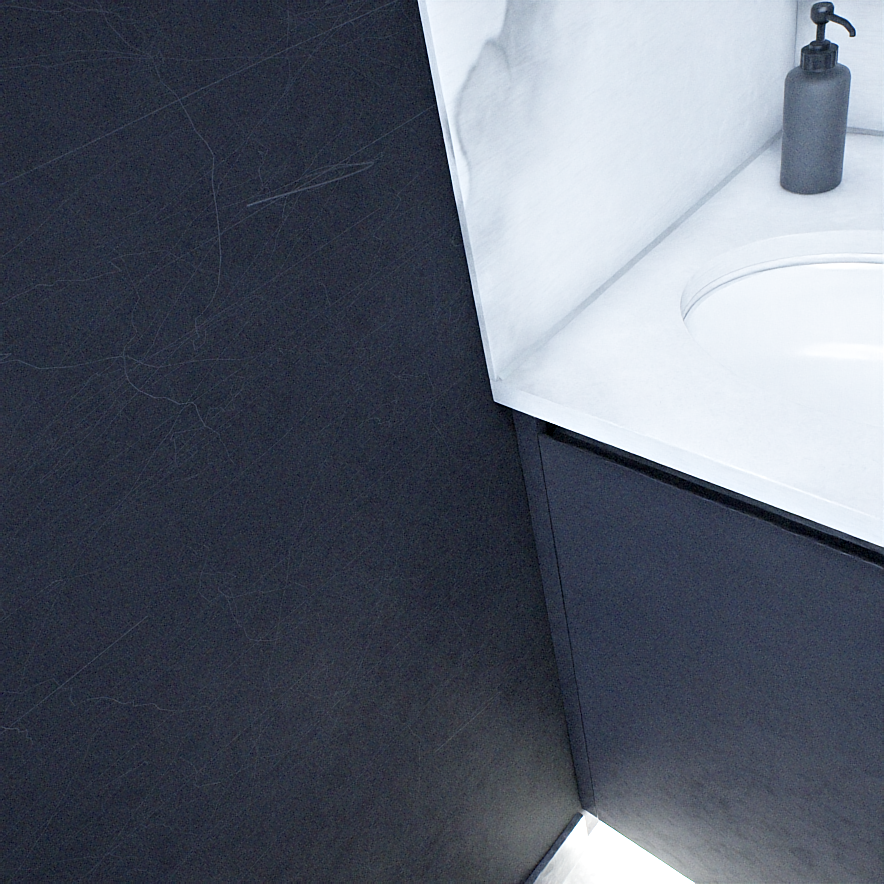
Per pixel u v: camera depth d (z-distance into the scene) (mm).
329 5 632
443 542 938
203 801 796
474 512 962
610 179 935
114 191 561
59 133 525
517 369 910
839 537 788
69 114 526
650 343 901
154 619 691
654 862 1464
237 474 706
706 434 788
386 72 688
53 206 536
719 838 1195
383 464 829
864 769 906
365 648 898
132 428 624
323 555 809
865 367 1032
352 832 986
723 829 1173
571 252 925
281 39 613
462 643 1028
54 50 509
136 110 555
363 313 750
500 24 747
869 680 826
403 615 927
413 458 858
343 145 680
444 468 899
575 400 856
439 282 807
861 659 816
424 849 1116
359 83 672
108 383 599
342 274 720
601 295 981
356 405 779
